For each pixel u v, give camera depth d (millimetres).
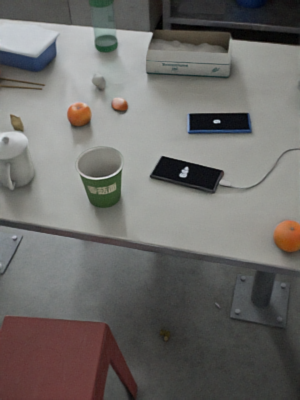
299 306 1845
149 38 1660
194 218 1160
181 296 1896
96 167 1206
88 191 1163
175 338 1787
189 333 1797
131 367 1726
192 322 1824
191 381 1685
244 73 1510
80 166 1164
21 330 1326
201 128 1345
